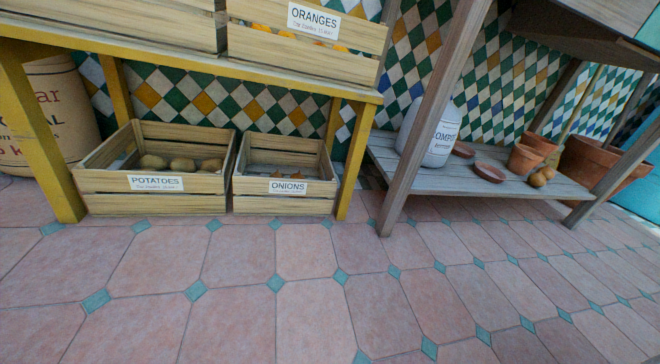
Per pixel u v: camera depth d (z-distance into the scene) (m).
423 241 0.860
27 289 0.461
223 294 0.541
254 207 0.741
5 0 0.387
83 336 0.424
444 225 0.968
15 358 0.383
